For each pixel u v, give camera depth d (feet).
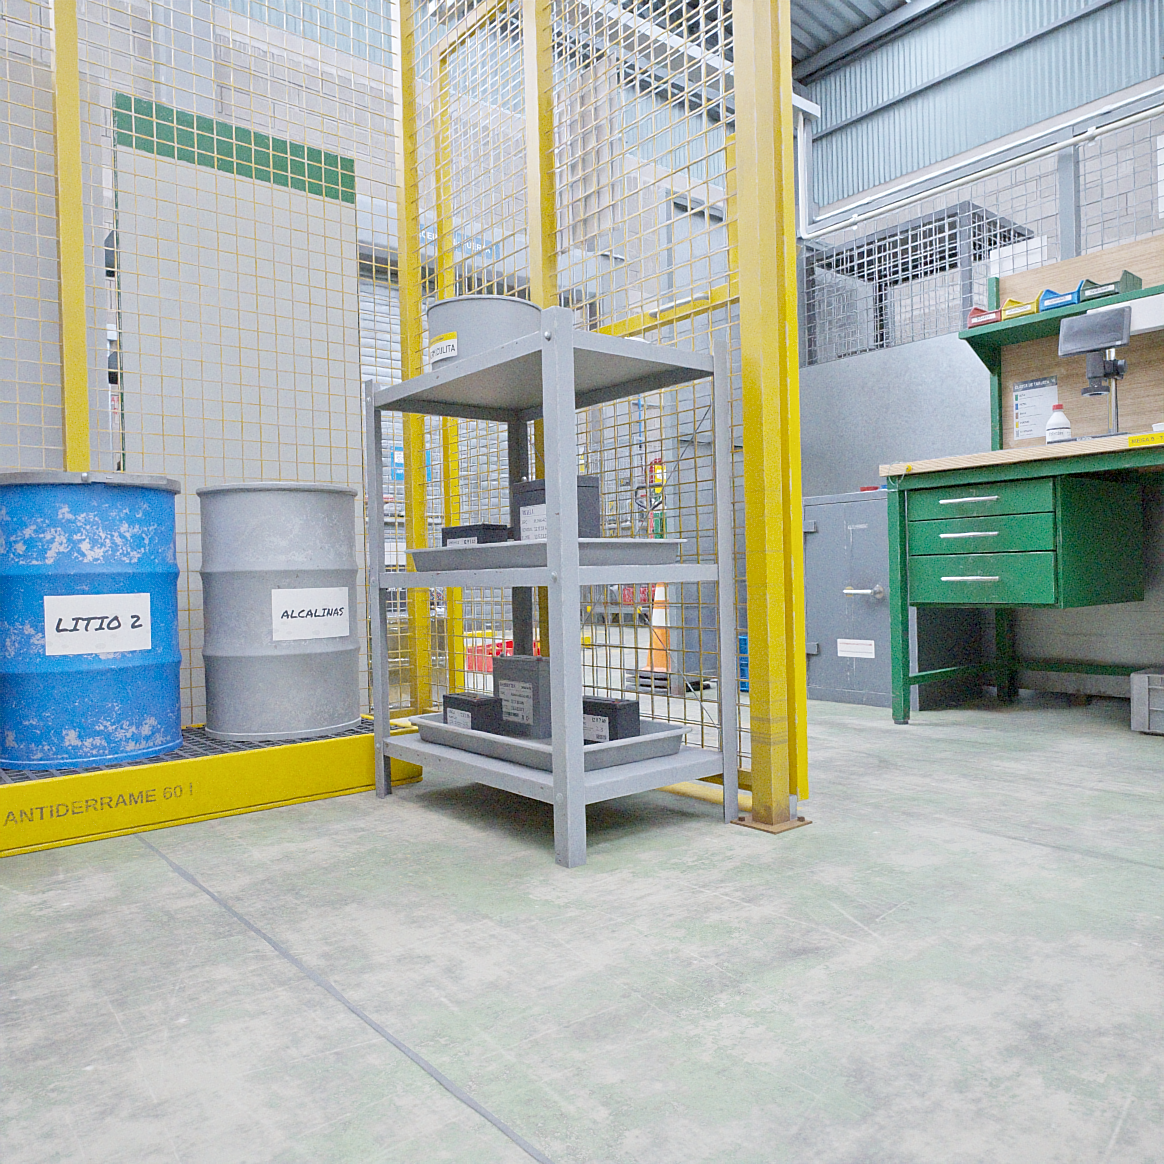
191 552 7.827
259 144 8.675
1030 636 10.622
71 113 7.226
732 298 5.915
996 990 3.440
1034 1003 3.331
